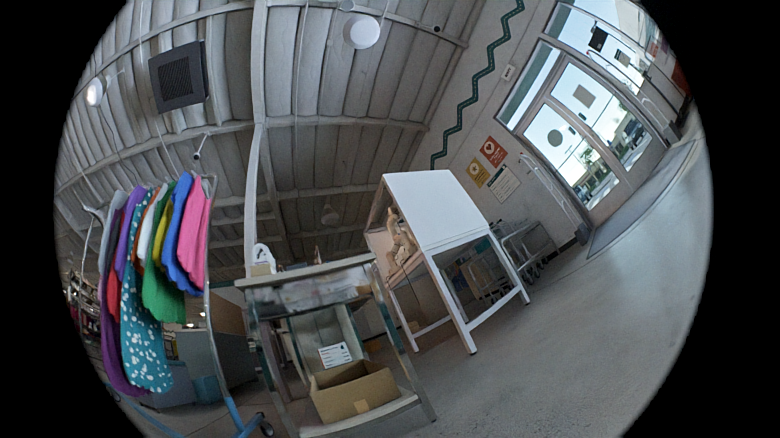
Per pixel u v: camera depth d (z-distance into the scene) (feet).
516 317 4.067
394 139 17.187
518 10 5.762
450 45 10.598
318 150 15.428
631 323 0.627
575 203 6.882
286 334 4.173
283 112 11.452
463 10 8.228
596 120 4.822
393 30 9.147
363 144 16.599
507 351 2.551
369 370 2.941
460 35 10.105
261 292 2.047
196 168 11.295
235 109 9.749
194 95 6.181
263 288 2.087
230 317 6.681
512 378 1.632
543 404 0.790
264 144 11.480
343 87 11.546
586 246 4.870
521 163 9.422
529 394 1.091
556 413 0.552
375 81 12.131
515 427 0.722
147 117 5.754
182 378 2.018
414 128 15.652
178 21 2.678
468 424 1.143
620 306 1.034
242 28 5.761
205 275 2.094
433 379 2.979
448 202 5.950
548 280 5.188
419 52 10.790
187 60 4.471
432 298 13.220
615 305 1.156
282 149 13.972
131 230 1.387
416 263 5.025
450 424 1.284
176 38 3.649
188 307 32.423
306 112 12.065
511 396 1.261
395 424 1.675
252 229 6.193
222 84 7.908
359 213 23.439
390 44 9.951
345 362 3.651
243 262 25.491
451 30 9.544
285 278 2.169
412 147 18.556
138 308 1.099
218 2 3.590
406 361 1.982
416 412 1.878
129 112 4.256
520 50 7.161
